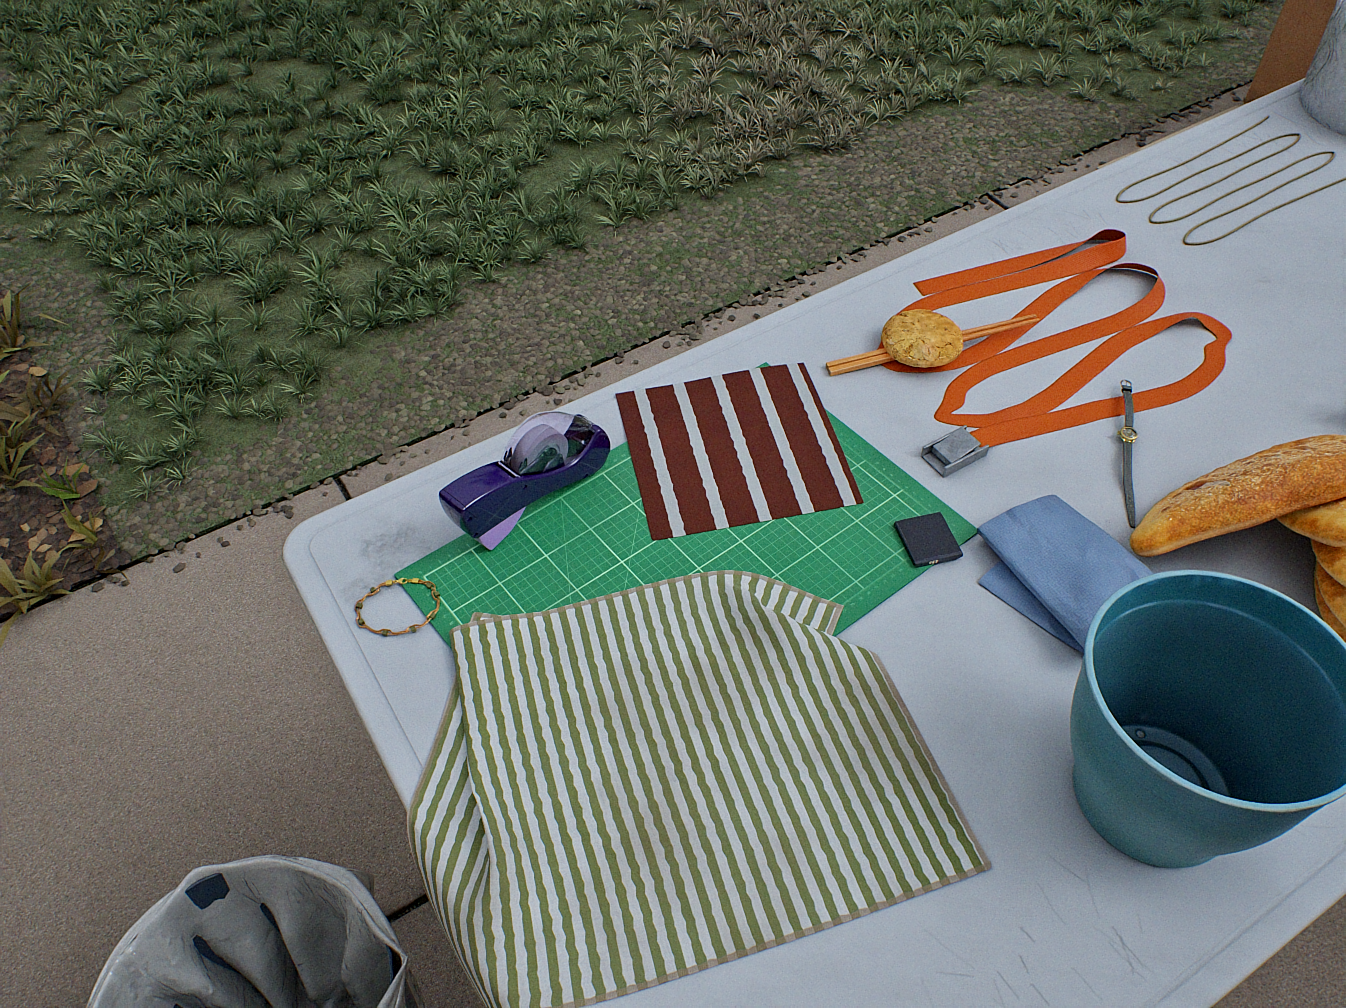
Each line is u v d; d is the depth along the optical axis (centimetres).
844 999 73.6
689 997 73.9
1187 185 134.8
